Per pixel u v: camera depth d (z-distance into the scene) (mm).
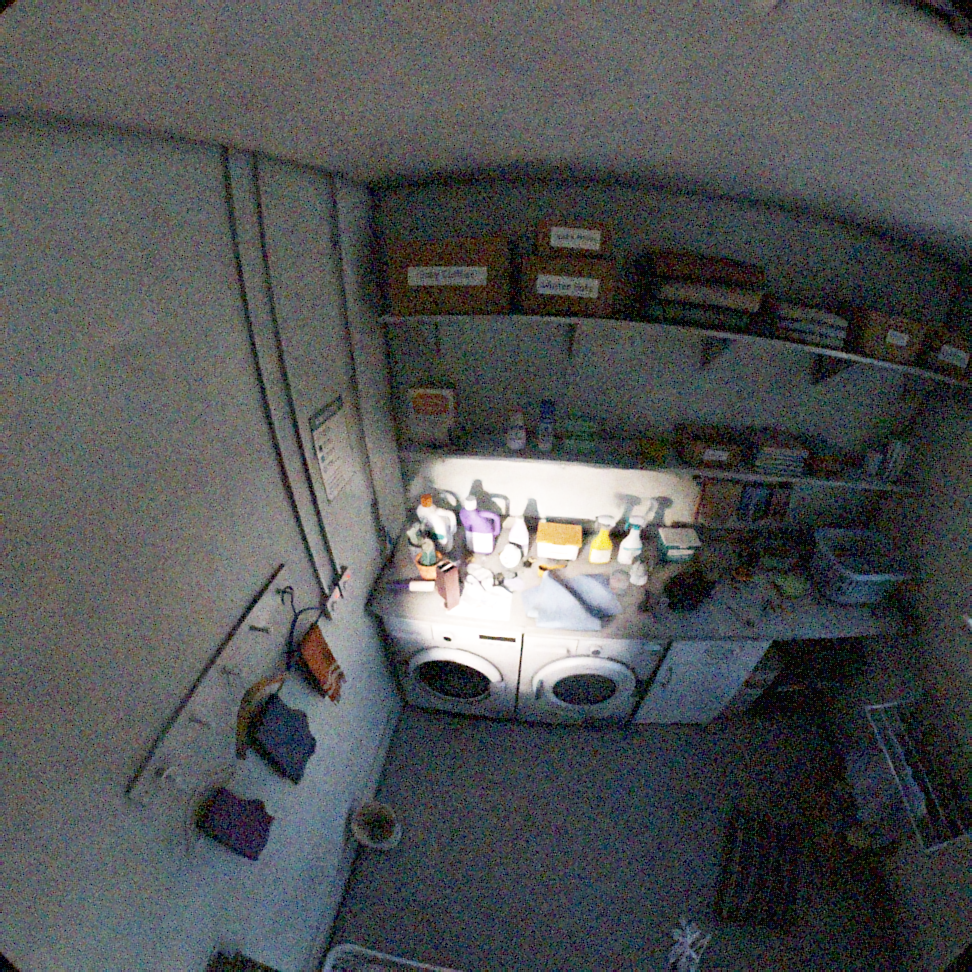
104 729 439
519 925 1101
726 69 335
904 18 106
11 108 189
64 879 278
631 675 1568
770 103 392
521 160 961
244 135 553
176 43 230
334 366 1214
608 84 450
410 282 1211
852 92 279
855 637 1629
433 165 1001
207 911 537
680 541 1689
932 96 203
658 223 1216
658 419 1613
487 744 1863
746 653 1427
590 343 1499
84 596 441
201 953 470
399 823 1495
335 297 1159
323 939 972
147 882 424
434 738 1893
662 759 1710
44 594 374
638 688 1616
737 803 1435
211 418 719
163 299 551
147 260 497
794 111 391
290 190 831
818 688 1649
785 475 1404
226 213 647
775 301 1170
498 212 1291
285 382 961
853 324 1076
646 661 1543
